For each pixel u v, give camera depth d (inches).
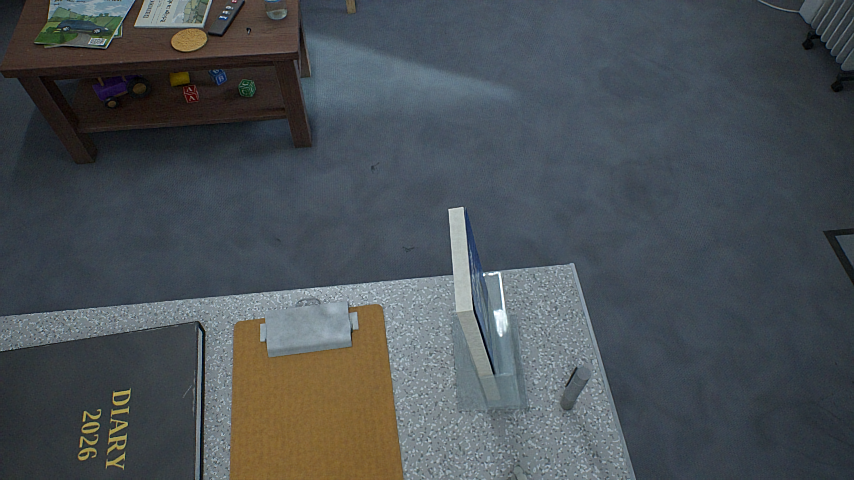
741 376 66.31
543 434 25.32
